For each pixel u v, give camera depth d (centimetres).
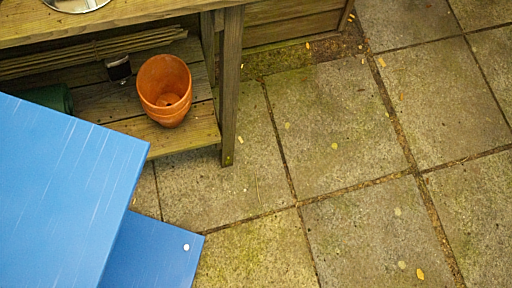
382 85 164.3
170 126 117.2
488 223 146.1
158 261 129.3
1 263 56.3
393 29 175.0
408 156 153.5
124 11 69.6
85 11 68.3
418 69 168.5
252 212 139.7
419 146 155.2
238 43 87.5
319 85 161.0
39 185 60.8
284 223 139.1
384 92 163.1
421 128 158.2
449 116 161.4
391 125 157.3
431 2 182.7
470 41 176.5
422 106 162.0
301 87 159.9
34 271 56.3
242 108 154.0
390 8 179.2
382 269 136.4
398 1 181.1
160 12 70.7
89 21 68.2
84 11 68.2
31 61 117.8
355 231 140.4
